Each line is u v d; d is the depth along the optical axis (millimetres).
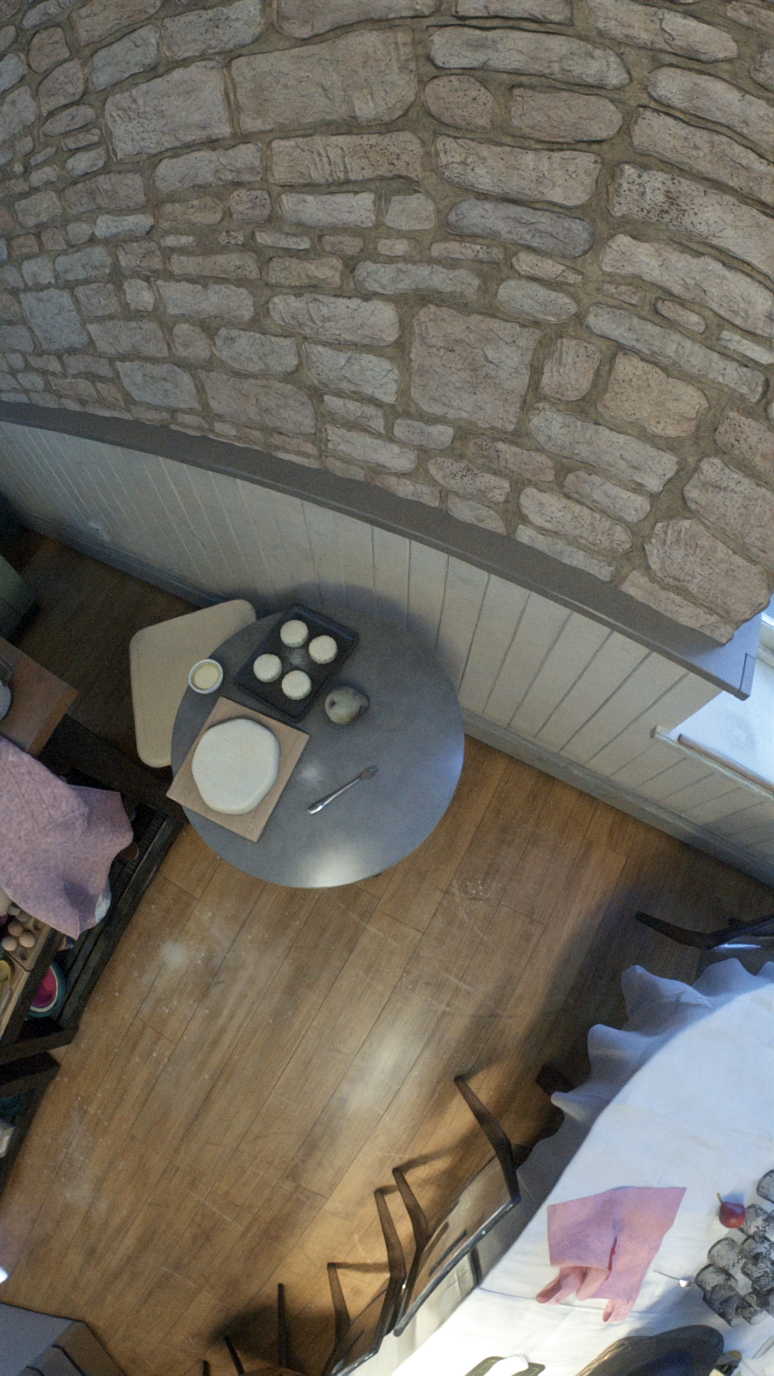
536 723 1551
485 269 527
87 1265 1070
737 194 266
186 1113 1389
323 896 1669
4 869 831
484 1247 754
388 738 1024
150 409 1120
